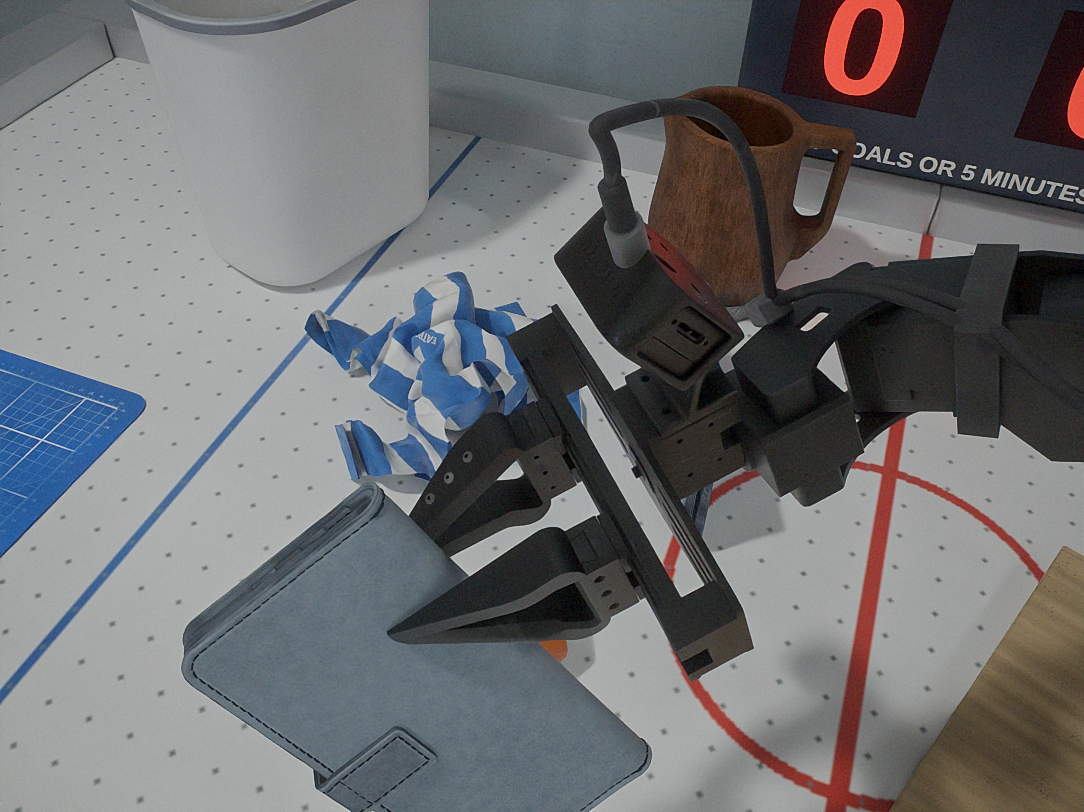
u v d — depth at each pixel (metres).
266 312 0.864
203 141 0.776
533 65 1.144
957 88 0.895
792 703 0.608
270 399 0.786
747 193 0.773
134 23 1.174
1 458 0.730
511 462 0.358
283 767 0.570
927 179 0.963
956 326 0.312
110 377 0.799
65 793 0.555
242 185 0.791
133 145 1.059
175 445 0.748
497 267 0.921
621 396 0.339
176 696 0.600
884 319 0.339
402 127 0.862
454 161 1.055
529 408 0.368
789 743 0.589
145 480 0.722
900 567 0.685
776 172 0.768
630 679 0.617
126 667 0.613
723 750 0.585
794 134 0.775
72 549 0.676
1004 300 0.310
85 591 0.652
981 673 0.610
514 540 0.692
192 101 0.749
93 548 0.677
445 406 0.726
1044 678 0.608
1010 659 0.617
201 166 0.804
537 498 0.390
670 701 0.607
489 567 0.336
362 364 0.788
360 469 0.727
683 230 0.808
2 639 0.624
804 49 0.920
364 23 0.762
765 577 0.676
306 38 0.723
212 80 0.722
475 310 0.815
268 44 0.705
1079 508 0.729
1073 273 0.333
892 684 0.619
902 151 0.952
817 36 0.908
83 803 0.551
